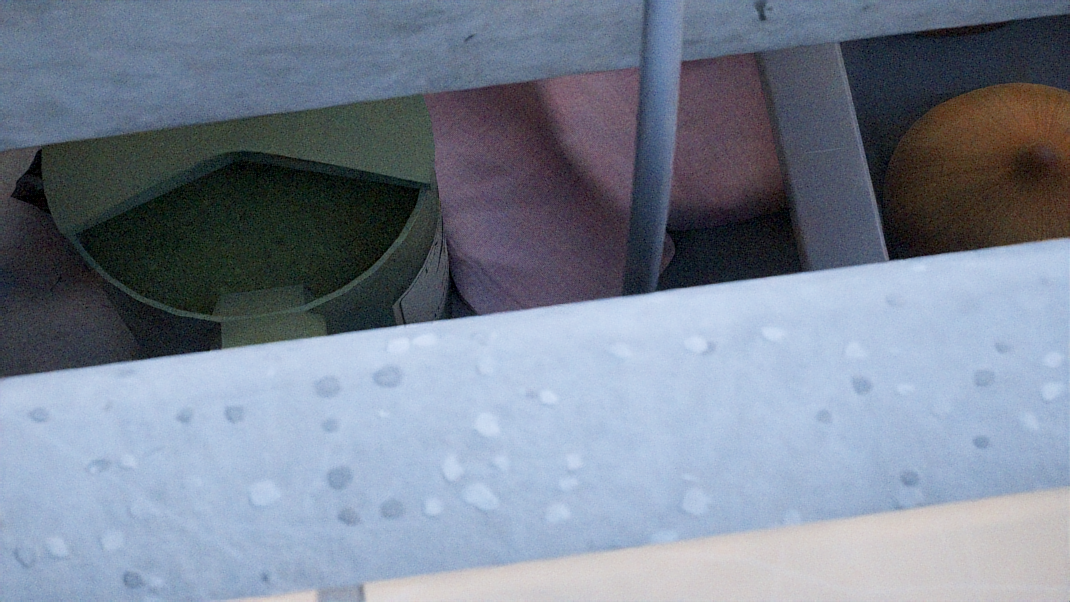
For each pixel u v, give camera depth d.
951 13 0.290
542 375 0.227
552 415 0.226
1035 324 0.228
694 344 0.228
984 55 0.818
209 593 0.222
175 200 0.678
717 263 0.803
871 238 0.659
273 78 0.281
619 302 0.231
